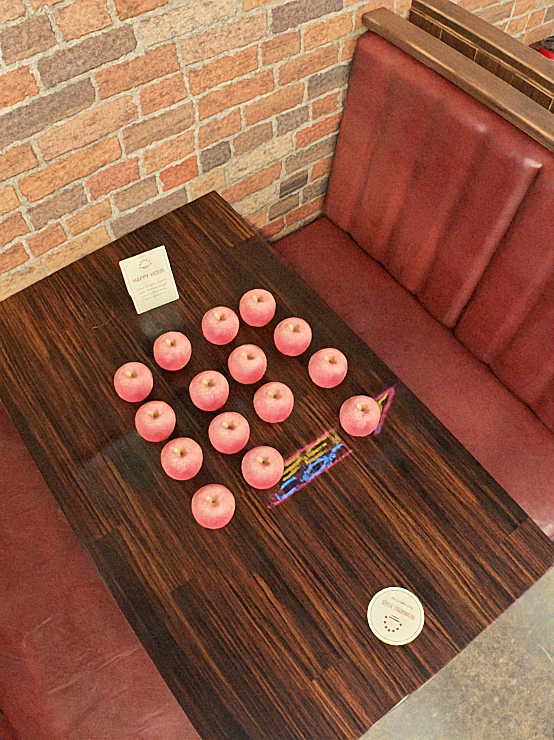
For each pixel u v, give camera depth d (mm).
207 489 1058
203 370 1261
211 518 1039
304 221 1901
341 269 1782
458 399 1561
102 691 1220
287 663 976
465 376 1593
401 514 1103
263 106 1418
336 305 1718
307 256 1806
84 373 1260
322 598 1029
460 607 1017
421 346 1639
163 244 1438
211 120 1354
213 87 1283
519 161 1186
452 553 1064
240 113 1391
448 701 1594
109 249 1432
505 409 1545
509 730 1549
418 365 1610
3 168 1117
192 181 1467
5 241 1250
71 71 1052
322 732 921
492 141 1218
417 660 974
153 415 1139
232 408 1216
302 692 953
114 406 1220
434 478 1137
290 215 1830
